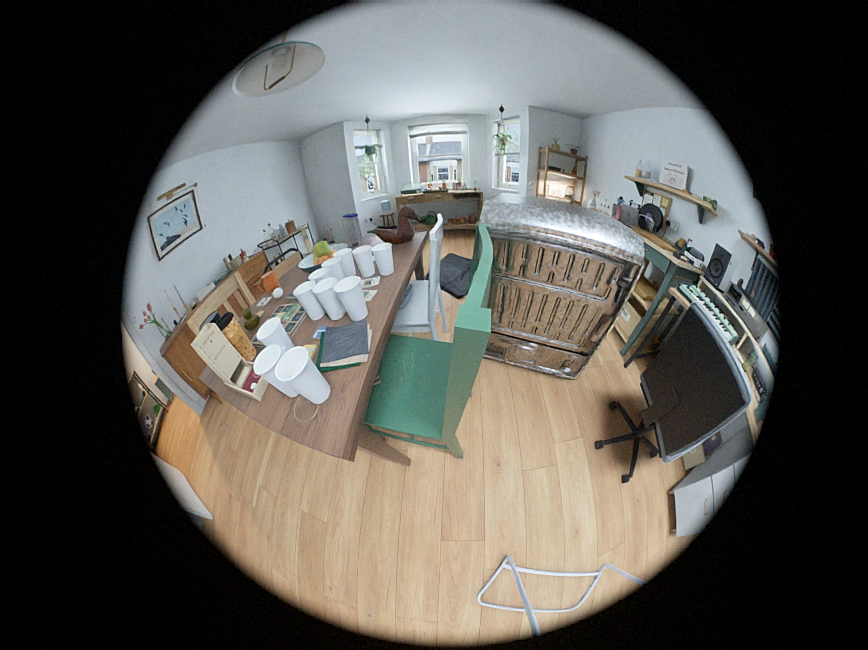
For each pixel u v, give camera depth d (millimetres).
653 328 811
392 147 2546
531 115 1587
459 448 662
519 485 660
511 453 796
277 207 1769
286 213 1985
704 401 179
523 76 781
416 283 1188
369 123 1945
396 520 537
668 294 1000
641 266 508
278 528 293
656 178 785
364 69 572
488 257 292
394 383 663
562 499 553
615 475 553
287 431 251
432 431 527
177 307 486
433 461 790
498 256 788
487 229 450
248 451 603
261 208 1481
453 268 2272
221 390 275
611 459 634
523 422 921
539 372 1162
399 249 905
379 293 604
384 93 1133
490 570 315
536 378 1130
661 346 1076
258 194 1346
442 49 466
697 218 492
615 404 836
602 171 1545
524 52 400
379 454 457
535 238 684
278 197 1727
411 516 561
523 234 696
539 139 1838
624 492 450
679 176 489
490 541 449
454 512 582
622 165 1165
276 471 585
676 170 489
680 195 544
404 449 836
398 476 721
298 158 1816
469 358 203
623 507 381
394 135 2383
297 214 2233
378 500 610
